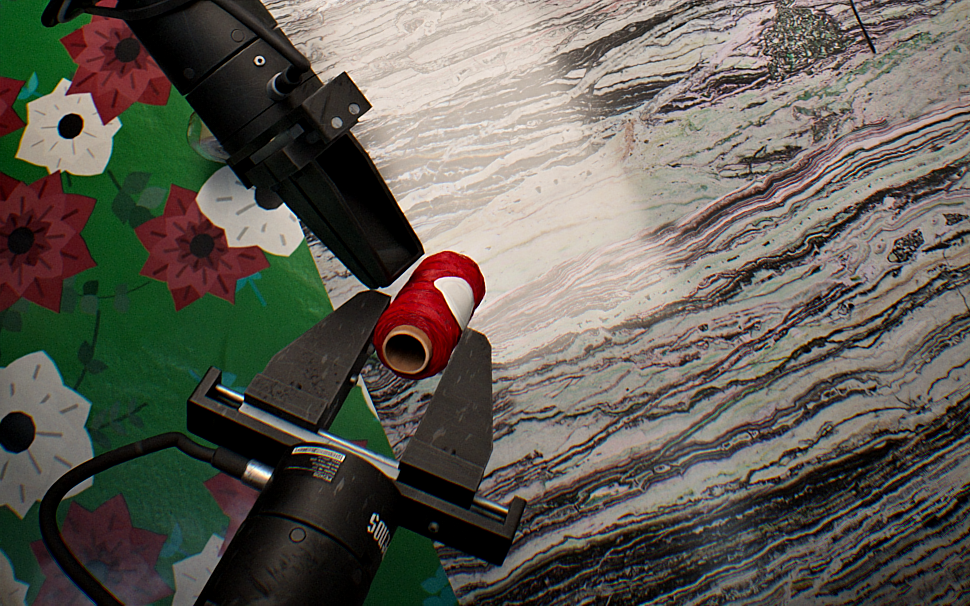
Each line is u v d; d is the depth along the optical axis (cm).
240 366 72.6
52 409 71.2
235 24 49.4
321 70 82.3
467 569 66.5
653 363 72.2
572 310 74.0
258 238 76.7
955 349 71.9
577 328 73.4
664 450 69.6
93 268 75.8
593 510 68.0
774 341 72.6
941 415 70.0
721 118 80.0
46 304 74.6
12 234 76.9
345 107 45.8
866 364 71.7
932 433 69.5
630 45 82.8
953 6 83.7
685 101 80.7
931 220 76.1
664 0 84.4
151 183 78.6
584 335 73.2
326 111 45.4
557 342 73.0
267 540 38.5
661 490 68.5
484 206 77.4
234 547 38.9
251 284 75.2
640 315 73.7
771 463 69.0
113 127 80.6
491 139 79.6
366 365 72.5
